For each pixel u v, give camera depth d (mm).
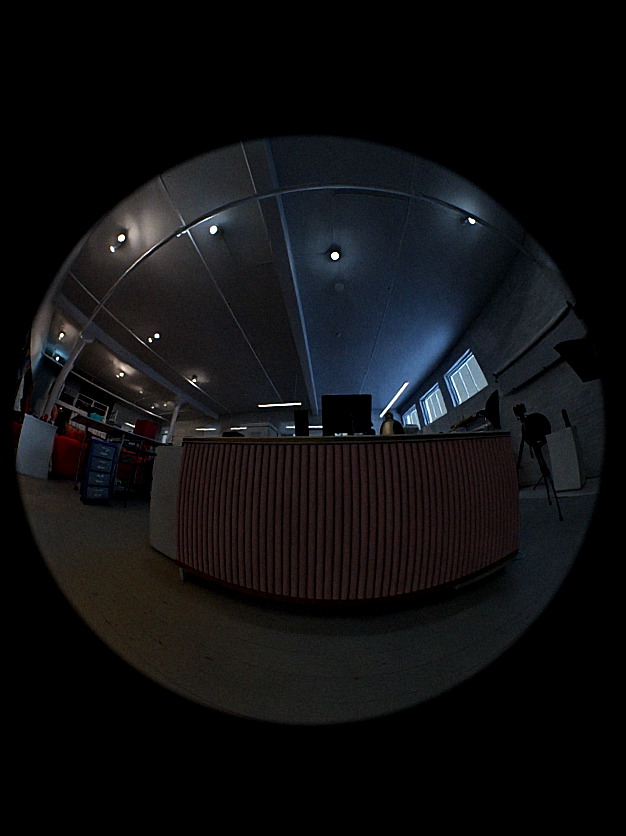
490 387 2336
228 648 182
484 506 383
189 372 4885
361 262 1894
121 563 324
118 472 1708
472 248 930
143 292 1745
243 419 8667
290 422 8304
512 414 1798
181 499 538
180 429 9119
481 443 465
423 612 292
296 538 457
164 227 777
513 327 1347
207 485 548
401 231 1199
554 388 794
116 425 1277
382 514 450
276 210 965
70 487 633
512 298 1088
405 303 2544
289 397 7048
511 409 1816
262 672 125
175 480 701
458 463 459
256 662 155
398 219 1020
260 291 2505
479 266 1158
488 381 2370
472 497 407
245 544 463
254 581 411
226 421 8780
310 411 8322
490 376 2285
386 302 2418
